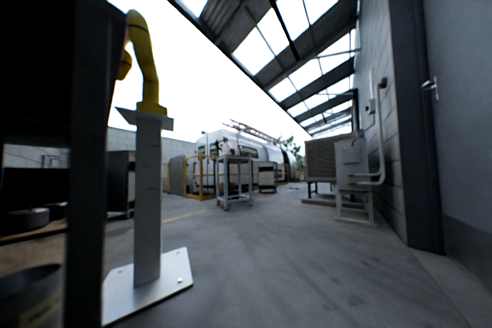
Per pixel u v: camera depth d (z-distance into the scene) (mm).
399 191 908
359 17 2199
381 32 1091
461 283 554
